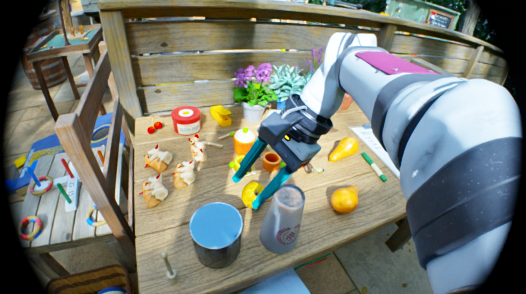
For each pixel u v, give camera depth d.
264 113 0.951
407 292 1.168
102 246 1.194
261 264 0.465
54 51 1.466
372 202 0.629
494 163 0.054
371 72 0.143
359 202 0.625
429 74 0.108
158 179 0.558
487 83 0.070
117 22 0.668
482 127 0.062
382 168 0.762
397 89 0.104
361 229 0.556
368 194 0.652
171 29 0.793
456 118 0.069
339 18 1.027
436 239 0.067
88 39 1.773
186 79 0.934
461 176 0.061
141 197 0.559
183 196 0.578
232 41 0.910
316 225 0.553
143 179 0.607
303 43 1.041
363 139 0.869
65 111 2.180
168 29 0.789
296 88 0.860
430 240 0.069
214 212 0.445
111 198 0.680
